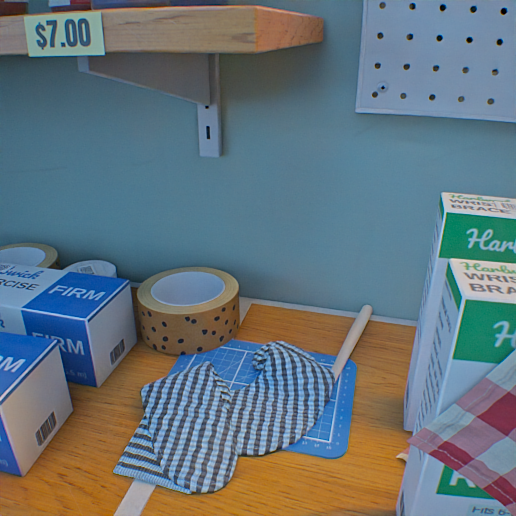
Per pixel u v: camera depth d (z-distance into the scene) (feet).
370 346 1.696
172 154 1.821
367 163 1.648
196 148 1.786
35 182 2.039
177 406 1.350
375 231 1.743
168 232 1.974
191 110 1.729
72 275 1.629
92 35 0.831
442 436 0.826
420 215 1.677
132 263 2.089
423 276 1.770
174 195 1.894
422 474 0.883
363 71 1.468
